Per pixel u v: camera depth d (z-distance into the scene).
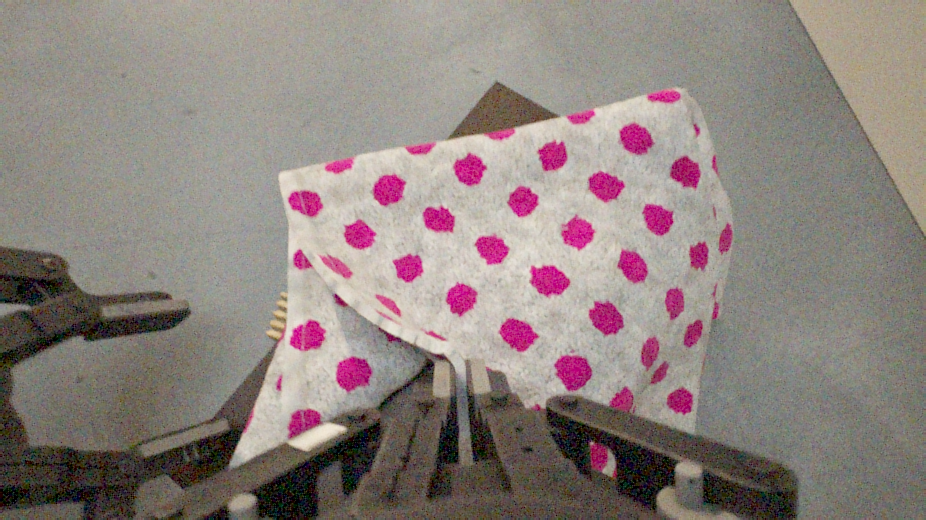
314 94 0.317
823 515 0.292
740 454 0.103
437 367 0.171
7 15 0.311
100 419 0.272
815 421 0.302
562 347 0.229
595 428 0.119
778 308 0.314
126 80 0.309
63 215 0.291
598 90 0.333
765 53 0.348
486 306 0.239
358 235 0.249
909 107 0.310
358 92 0.320
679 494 0.099
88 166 0.297
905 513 0.296
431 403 0.136
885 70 0.315
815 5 0.341
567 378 0.229
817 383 0.307
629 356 0.235
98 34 0.313
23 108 0.301
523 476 0.086
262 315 0.289
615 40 0.341
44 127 0.300
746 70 0.345
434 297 0.245
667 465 0.105
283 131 0.311
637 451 0.111
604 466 0.235
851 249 0.325
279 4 0.327
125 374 0.277
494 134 0.262
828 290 0.319
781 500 0.091
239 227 0.297
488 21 0.337
